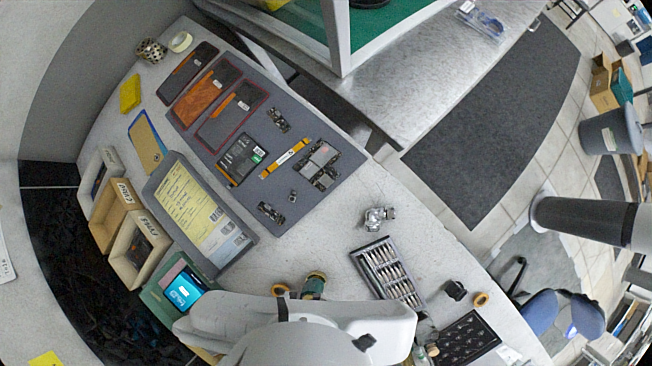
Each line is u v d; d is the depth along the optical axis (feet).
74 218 1.059
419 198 3.610
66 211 1.013
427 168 3.584
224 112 1.073
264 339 0.277
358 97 1.006
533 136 3.240
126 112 1.214
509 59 3.272
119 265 1.124
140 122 1.186
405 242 0.982
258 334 0.302
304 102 1.050
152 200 1.119
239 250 1.076
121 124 1.243
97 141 1.298
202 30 1.155
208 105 1.088
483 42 0.903
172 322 1.146
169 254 1.162
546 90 3.129
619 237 0.989
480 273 0.921
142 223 1.041
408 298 0.956
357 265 0.970
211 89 1.088
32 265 0.478
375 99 0.996
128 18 0.856
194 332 0.381
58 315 0.448
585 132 2.699
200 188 1.105
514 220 3.321
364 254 0.970
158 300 1.177
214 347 0.345
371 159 1.007
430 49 0.954
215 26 1.567
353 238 1.015
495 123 3.385
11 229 0.417
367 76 1.000
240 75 1.065
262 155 1.034
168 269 1.143
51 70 0.598
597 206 1.598
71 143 1.203
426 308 0.958
